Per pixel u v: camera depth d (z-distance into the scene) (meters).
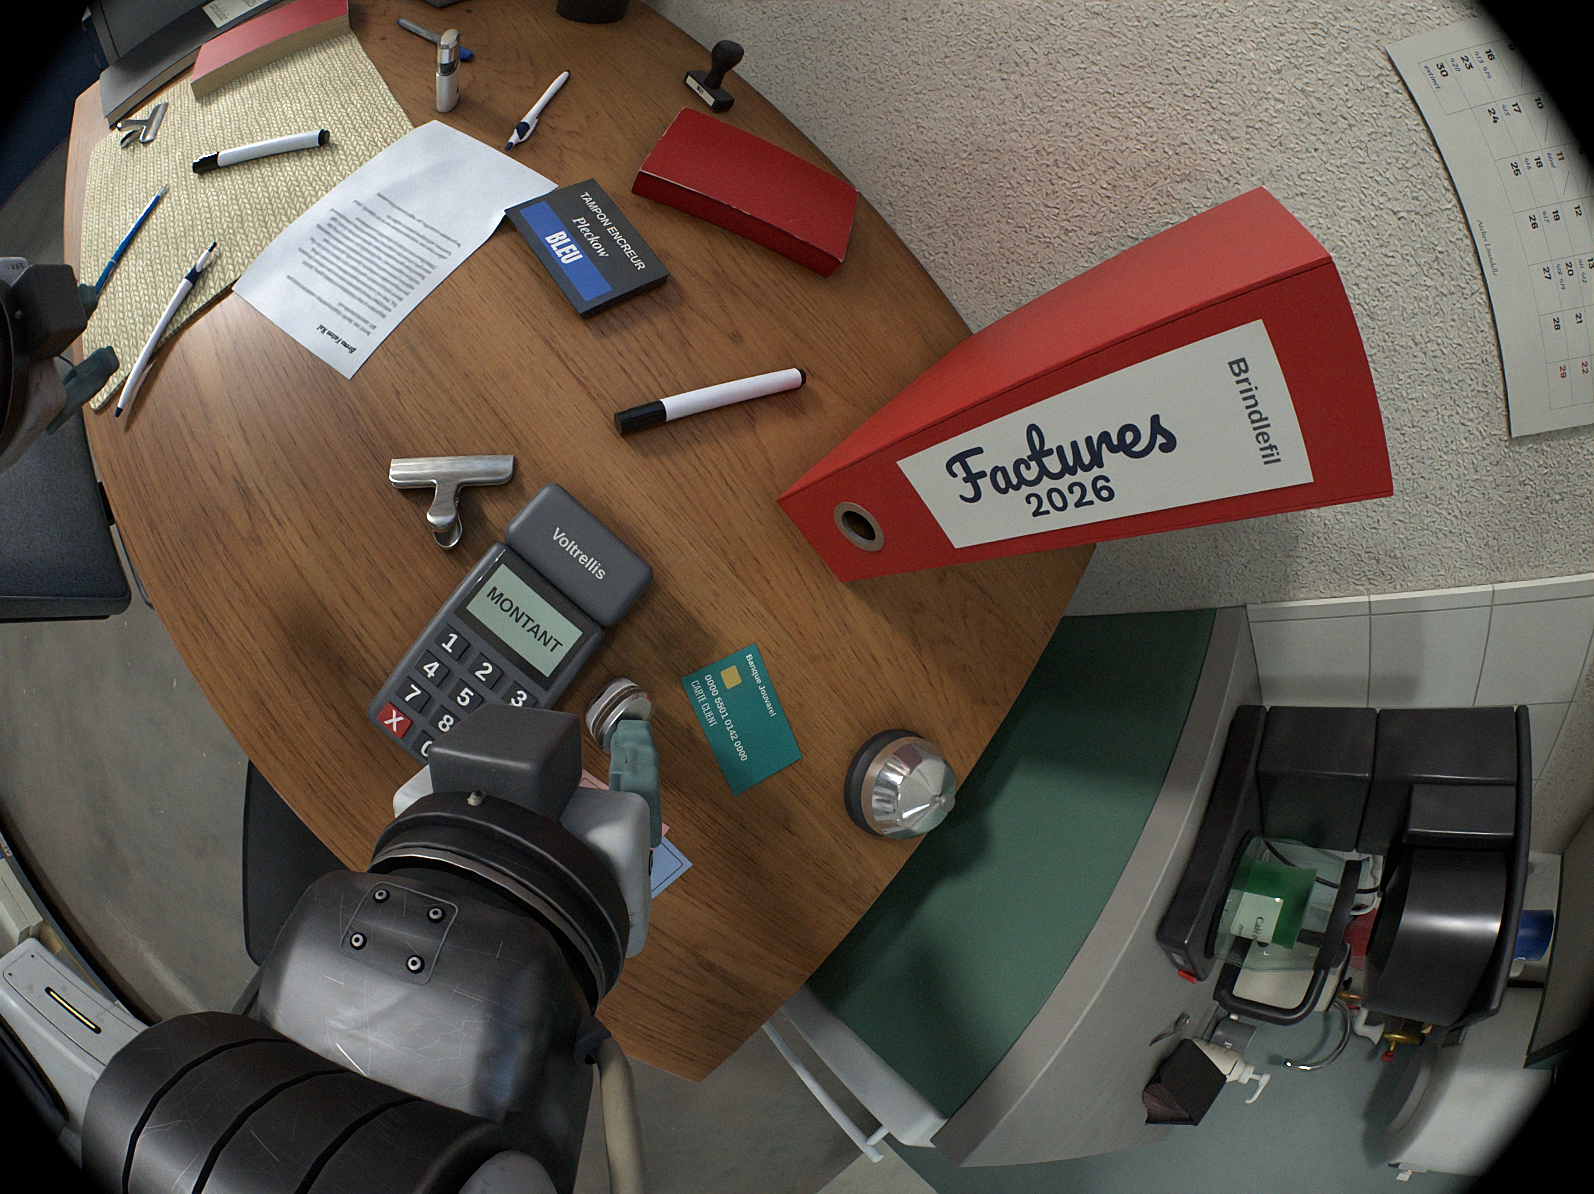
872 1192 1.151
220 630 0.174
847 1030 0.379
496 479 0.253
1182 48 0.137
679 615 0.306
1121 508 0.164
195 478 0.165
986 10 0.200
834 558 0.342
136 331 0.121
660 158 0.289
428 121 0.225
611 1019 0.256
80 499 0.181
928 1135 0.250
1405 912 0.124
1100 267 0.280
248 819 0.444
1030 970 0.310
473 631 0.229
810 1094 1.083
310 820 0.191
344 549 0.217
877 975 0.398
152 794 0.450
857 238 0.399
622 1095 0.053
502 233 0.261
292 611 0.199
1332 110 0.089
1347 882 0.194
